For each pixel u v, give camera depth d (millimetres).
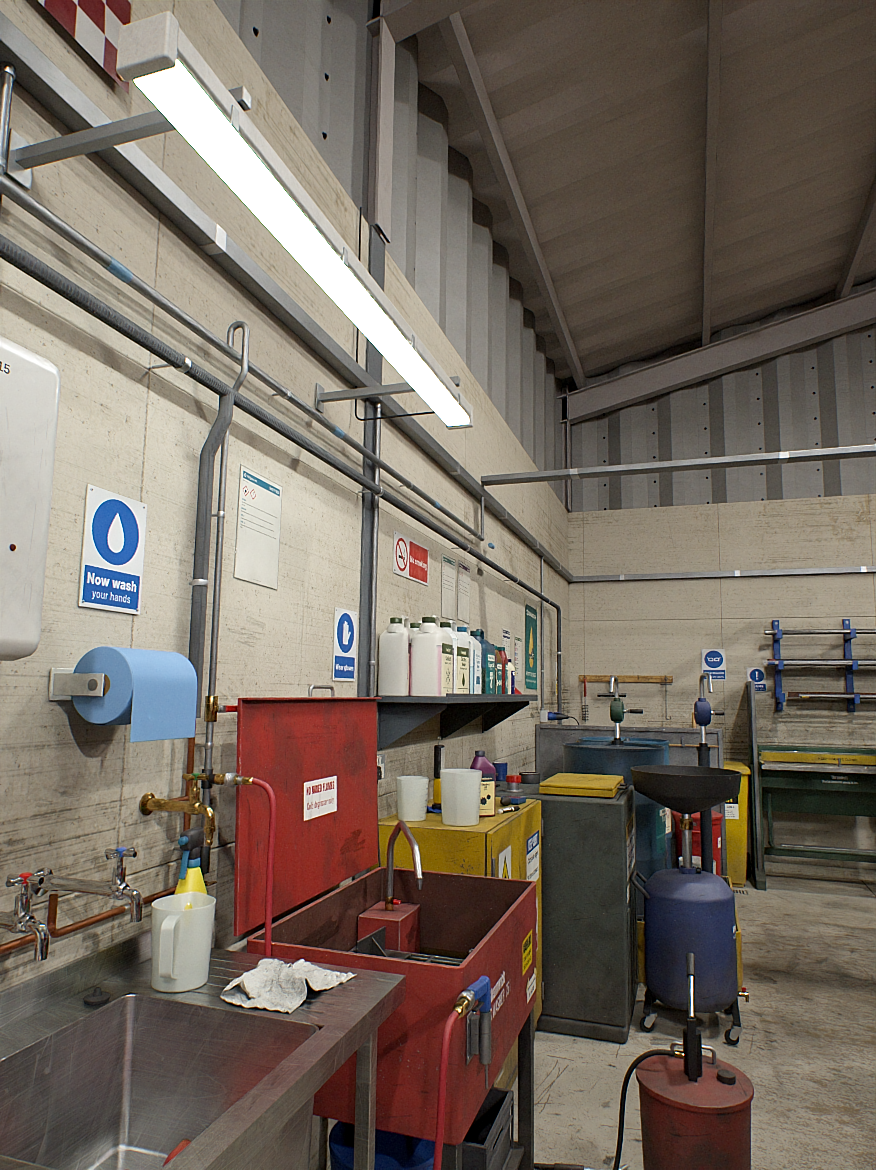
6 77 1317
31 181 1392
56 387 1106
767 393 7050
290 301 2186
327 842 2179
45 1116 1232
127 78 1072
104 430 1545
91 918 1429
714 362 7043
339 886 2490
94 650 1399
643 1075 2206
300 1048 1215
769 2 3856
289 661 2225
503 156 4292
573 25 3729
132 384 1627
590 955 3310
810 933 4794
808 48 4203
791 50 4193
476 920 2357
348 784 2333
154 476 1686
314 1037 1254
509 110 4179
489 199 4799
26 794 1341
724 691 6753
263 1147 1115
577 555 7327
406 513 2964
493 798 2908
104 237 1564
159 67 1052
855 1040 3301
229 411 1809
